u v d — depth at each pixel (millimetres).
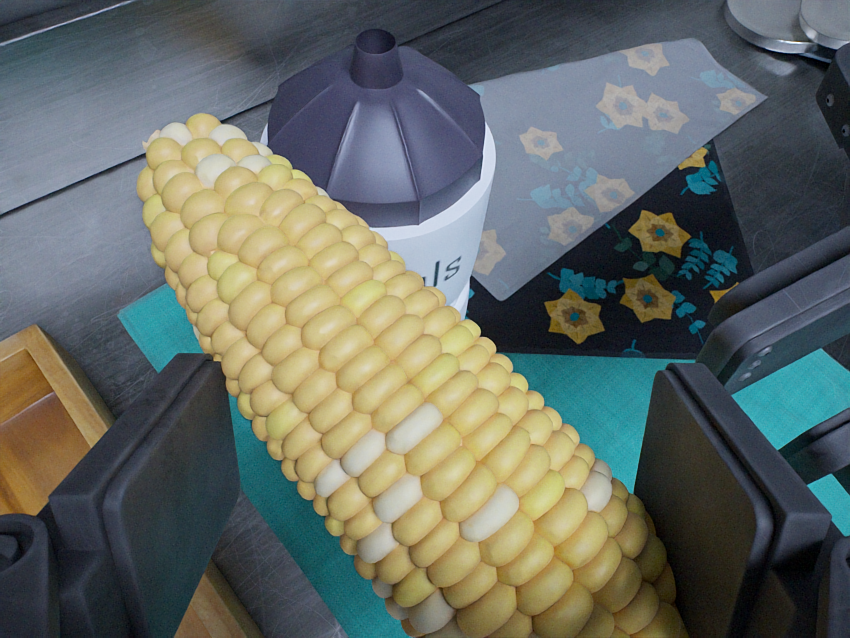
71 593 67
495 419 94
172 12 345
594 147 431
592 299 368
